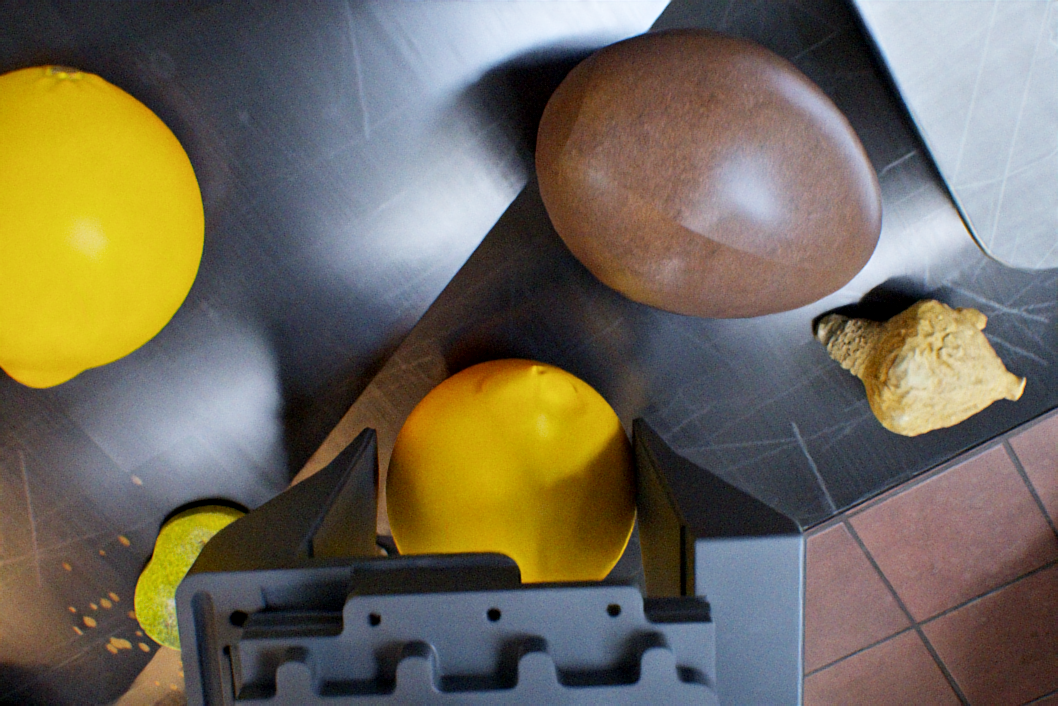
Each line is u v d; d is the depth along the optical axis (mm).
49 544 348
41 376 266
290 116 286
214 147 290
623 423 328
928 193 296
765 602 224
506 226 300
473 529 271
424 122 287
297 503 246
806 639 1581
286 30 276
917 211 298
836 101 284
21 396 323
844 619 1564
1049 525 1494
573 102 242
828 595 1545
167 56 279
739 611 224
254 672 207
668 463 261
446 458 274
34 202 235
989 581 1534
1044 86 264
